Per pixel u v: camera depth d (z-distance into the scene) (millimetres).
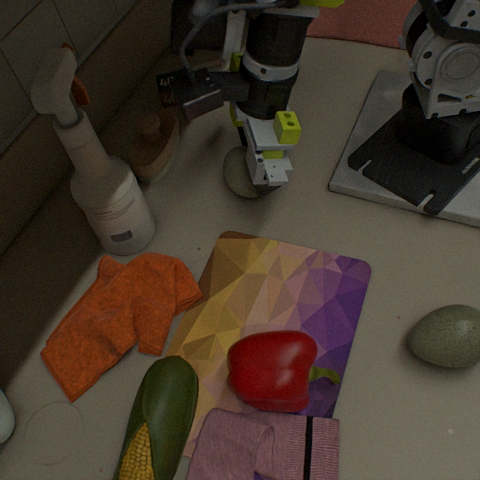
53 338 610
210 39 512
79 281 661
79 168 568
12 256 698
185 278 622
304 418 526
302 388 491
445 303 577
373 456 504
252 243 652
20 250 702
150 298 615
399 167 653
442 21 508
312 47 843
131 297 620
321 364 557
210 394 556
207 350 583
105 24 764
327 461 503
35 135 691
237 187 660
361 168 674
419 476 489
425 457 497
